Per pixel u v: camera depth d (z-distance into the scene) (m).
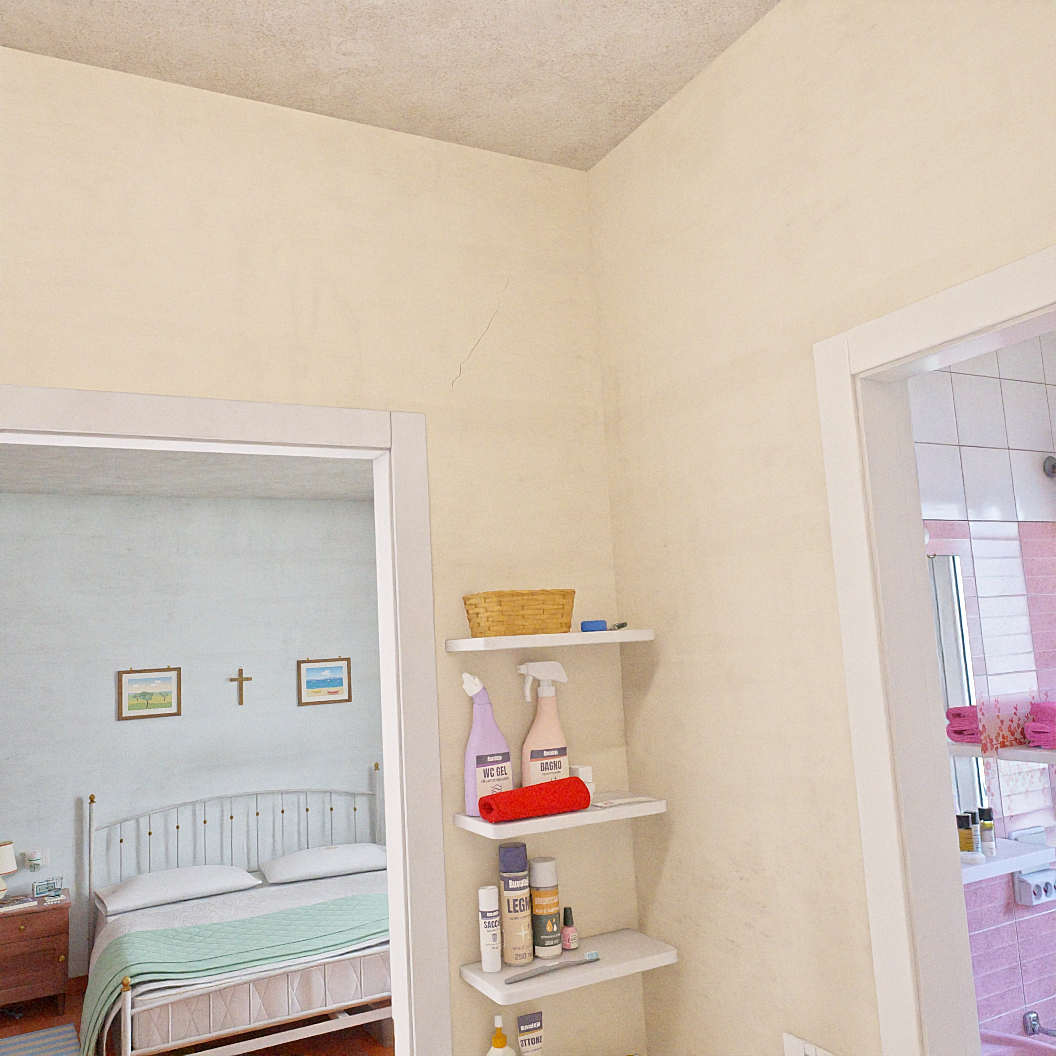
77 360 1.524
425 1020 1.623
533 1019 1.684
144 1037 3.571
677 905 1.745
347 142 1.801
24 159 1.530
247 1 1.465
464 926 1.690
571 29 1.576
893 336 1.315
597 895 1.822
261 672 5.877
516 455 1.876
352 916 4.396
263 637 5.913
